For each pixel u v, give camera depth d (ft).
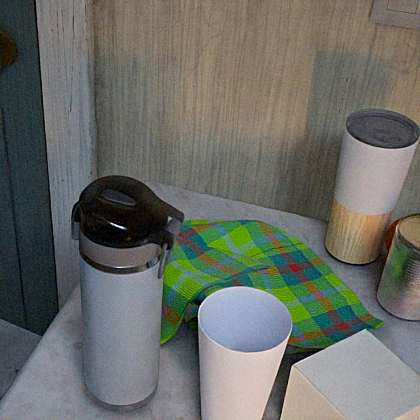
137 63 3.855
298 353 2.843
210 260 3.086
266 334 2.439
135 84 3.934
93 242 2.125
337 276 3.171
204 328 2.395
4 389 4.475
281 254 3.237
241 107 3.804
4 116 4.271
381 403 2.272
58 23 3.758
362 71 3.478
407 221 2.916
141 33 3.745
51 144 4.243
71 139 4.173
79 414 2.591
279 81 3.648
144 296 2.248
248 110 3.800
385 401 2.279
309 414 2.384
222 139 3.956
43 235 4.746
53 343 2.845
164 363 2.784
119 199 2.140
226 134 3.929
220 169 4.074
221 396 2.343
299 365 2.381
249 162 3.985
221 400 2.357
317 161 3.842
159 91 3.910
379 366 2.388
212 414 2.441
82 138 4.143
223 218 3.487
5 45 3.948
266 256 3.212
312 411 2.363
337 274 3.204
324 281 3.144
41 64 3.941
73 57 3.848
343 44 3.432
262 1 3.439
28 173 4.471
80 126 4.098
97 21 3.788
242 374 2.237
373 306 3.056
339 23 3.380
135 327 2.315
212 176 4.120
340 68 3.505
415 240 2.828
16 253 4.909
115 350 2.371
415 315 2.970
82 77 3.903
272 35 3.520
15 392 2.657
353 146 2.913
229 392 2.312
